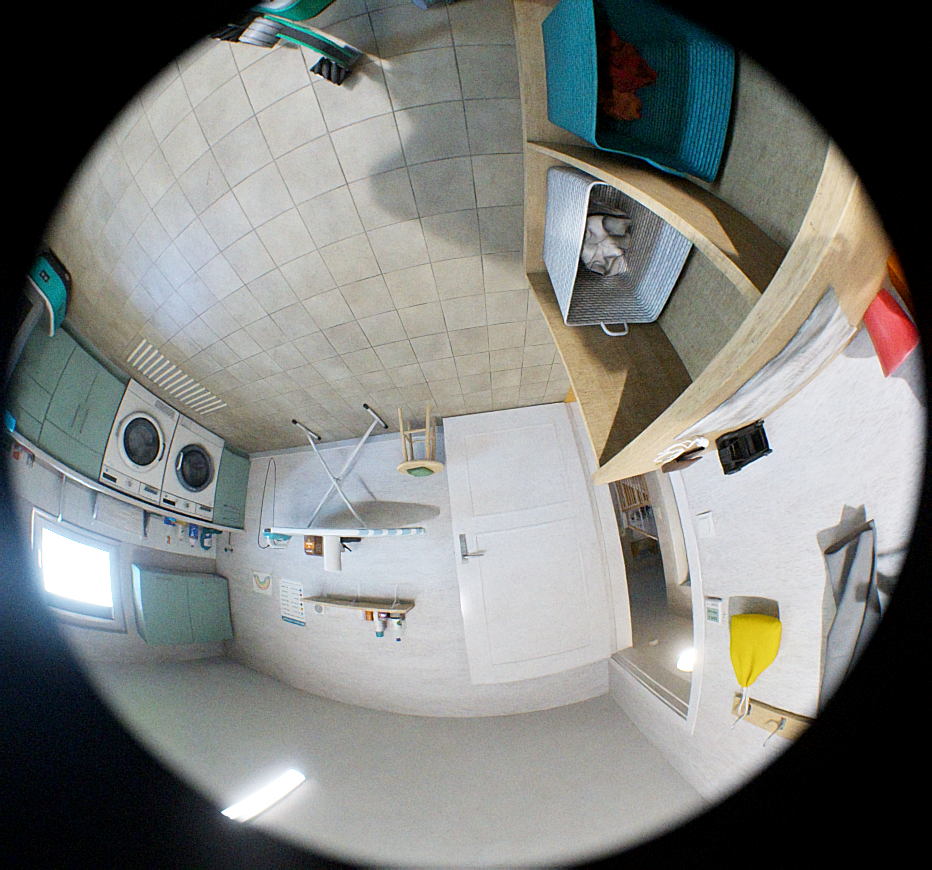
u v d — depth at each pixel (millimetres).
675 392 620
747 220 224
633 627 2027
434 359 1445
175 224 382
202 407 1428
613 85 195
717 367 179
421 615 1546
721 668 292
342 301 1001
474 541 1625
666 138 275
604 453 578
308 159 445
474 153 537
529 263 869
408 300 1063
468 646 1297
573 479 1754
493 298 1106
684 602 1743
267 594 1634
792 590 176
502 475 1818
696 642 462
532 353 1482
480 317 1203
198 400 1344
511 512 1692
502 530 1643
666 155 307
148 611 580
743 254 140
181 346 898
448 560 1721
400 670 1335
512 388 1803
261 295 851
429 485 1990
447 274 969
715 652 357
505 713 1092
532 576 1487
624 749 409
